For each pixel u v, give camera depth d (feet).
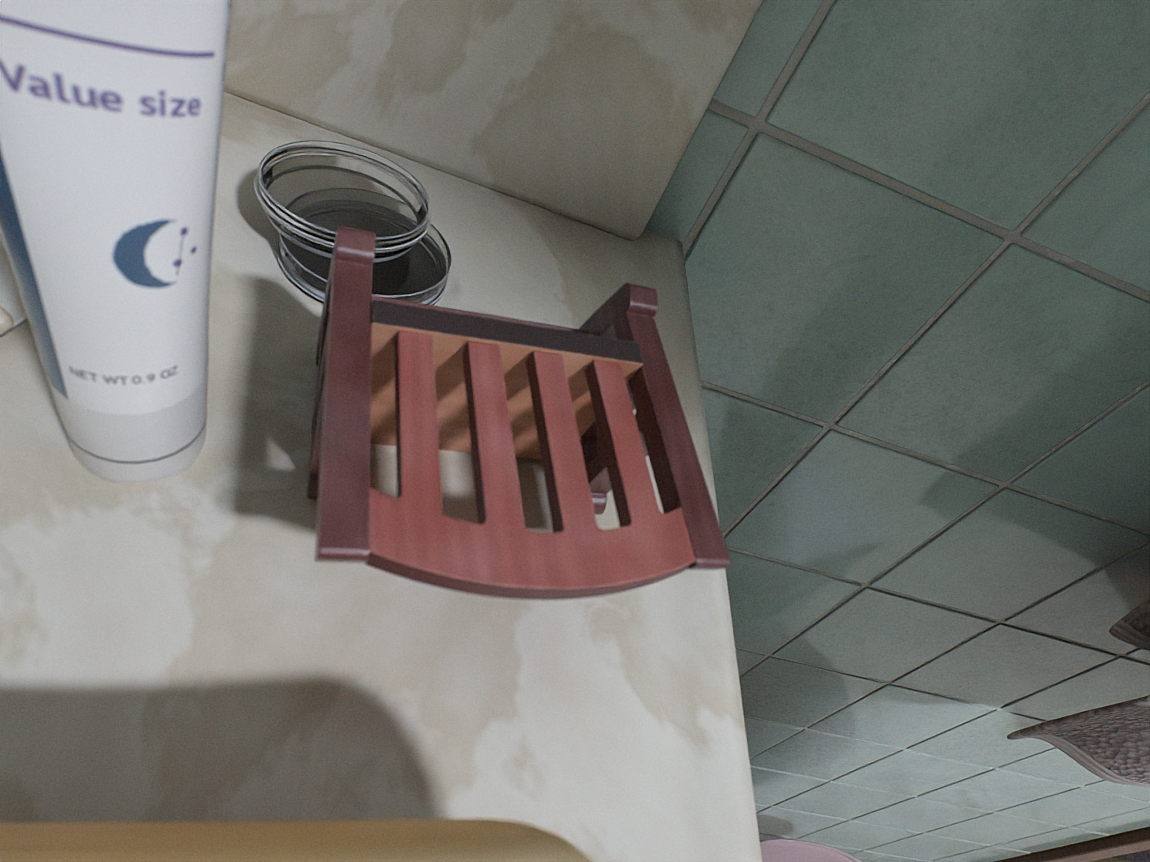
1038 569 1.328
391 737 0.364
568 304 0.683
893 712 1.871
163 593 0.370
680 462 0.390
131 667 0.341
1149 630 1.191
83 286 0.293
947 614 1.473
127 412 0.348
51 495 0.382
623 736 0.411
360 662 0.384
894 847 2.924
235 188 0.615
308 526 0.427
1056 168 0.757
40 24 0.232
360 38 0.661
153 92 0.258
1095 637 1.509
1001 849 2.847
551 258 0.727
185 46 0.254
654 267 0.789
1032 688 1.716
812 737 2.040
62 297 0.296
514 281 0.676
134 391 0.341
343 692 0.370
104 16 0.236
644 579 0.335
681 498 0.374
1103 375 0.967
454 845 0.219
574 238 0.771
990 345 0.940
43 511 0.375
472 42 0.658
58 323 0.307
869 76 0.699
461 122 0.716
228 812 0.317
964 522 1.232
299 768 0.339
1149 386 0.978
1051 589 1.377
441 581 0.302
